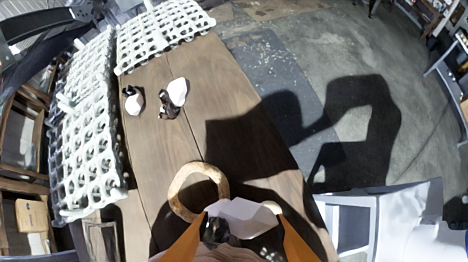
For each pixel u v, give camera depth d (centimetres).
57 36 35.1
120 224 29.4
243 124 32.8
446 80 71.6
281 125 110.1
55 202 28.6
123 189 27.3
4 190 60.1
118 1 95.7
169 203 29.9
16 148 94.3
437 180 23.7
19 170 76.5
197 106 35.4
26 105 117.7
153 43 40.7
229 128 32.9
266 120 32.5
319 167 98.2
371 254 25.6
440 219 16.0
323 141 102.8
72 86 39.7
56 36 34.8
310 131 106.1
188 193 30.0
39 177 102.4
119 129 36.7
